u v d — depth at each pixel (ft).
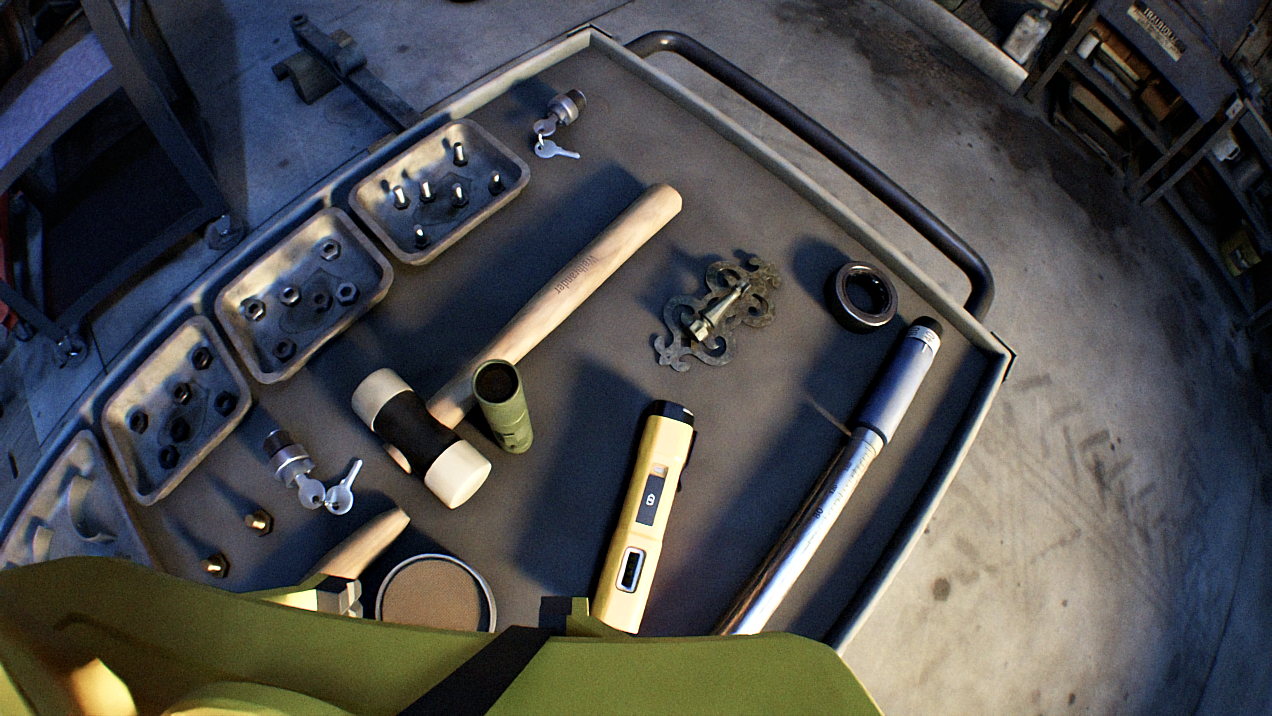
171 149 3.029
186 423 1.093
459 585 1.031
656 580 1.136
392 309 1.320
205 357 1.154
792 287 1.494
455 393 1.160
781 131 5.555
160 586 0.310
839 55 6.373
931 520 3.987
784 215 1.599
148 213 3.550
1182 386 5.023
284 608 0.342
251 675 0.242
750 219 1.574
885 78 6.320
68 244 3.307
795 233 1.575
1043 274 5.305
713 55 1.847
